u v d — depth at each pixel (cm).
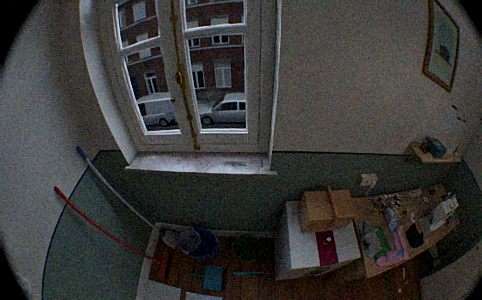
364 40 40.3
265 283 122.0
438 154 55.7
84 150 68.2
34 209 24.9
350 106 60.4
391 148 74.0
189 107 79.8
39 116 30.0
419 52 34.2
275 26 52.3
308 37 43.9
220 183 98.4
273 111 72.5
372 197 102.5
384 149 74.9
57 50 28.5
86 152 70.0
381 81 50.0
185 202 117.1
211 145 96.6
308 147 77.1
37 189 29.5
